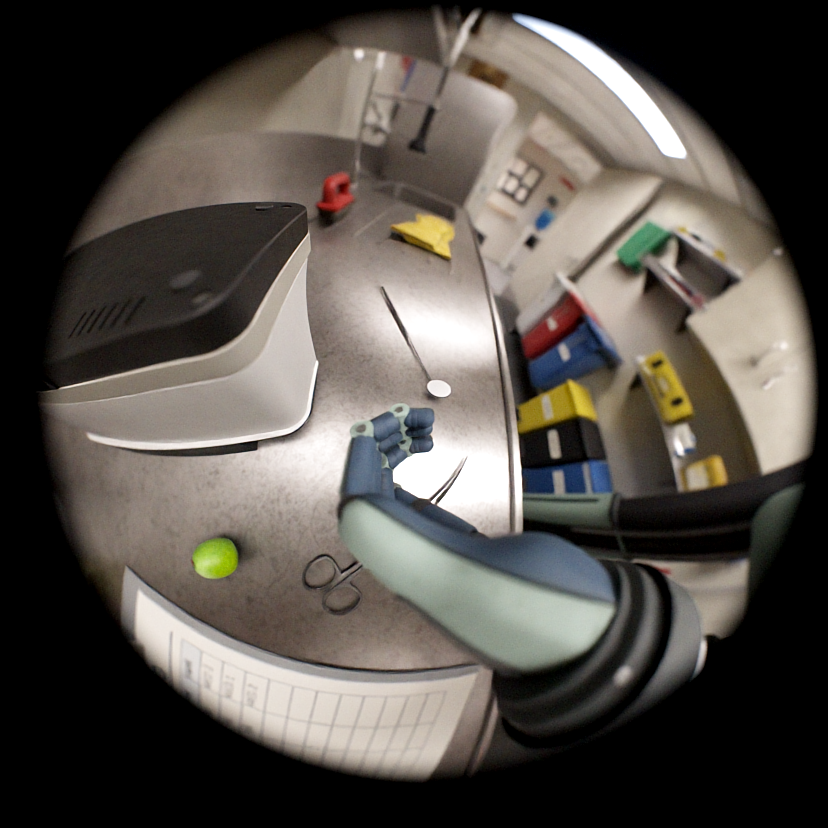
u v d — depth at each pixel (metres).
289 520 0.099
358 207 0.360
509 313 2.095
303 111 0.153
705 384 0.432
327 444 0.132
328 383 0.153
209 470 0.088
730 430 0.291
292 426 0.104
